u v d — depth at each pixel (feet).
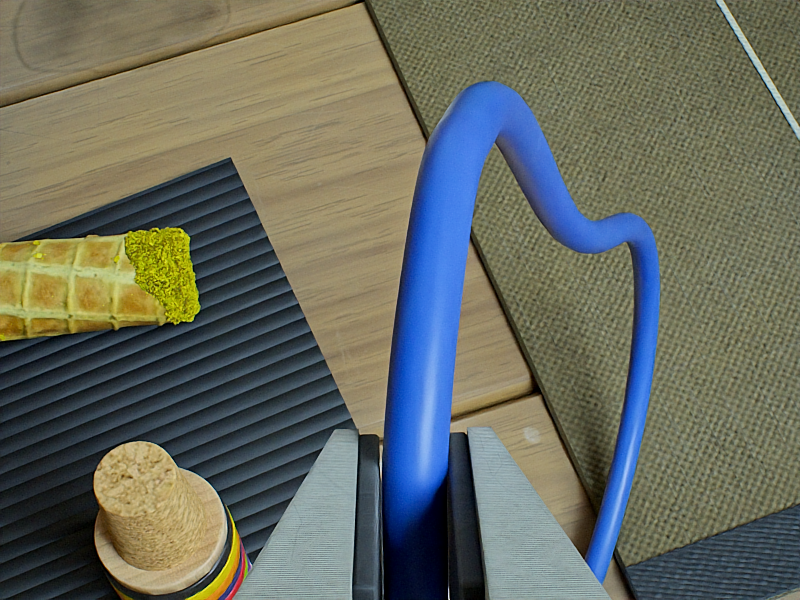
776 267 1.522
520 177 0.775
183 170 1.640
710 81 1.634
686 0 1.688
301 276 1.567
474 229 1.567
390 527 0.509
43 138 1.673
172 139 1.660
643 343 1.363
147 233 1.500
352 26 1.717
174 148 1.654
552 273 1.536
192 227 1.584
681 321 1.501
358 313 1.542
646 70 1.647
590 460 1.438
